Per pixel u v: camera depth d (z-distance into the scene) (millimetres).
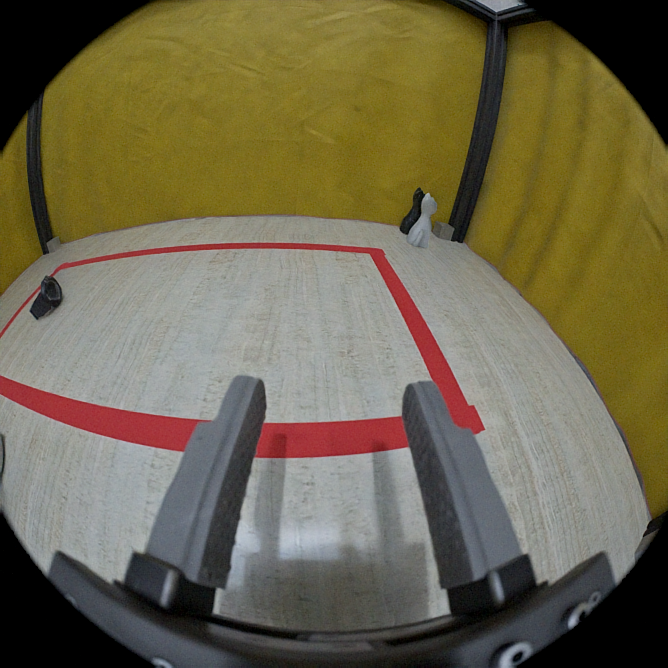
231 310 247
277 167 443
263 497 122
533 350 264
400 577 89
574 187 218
